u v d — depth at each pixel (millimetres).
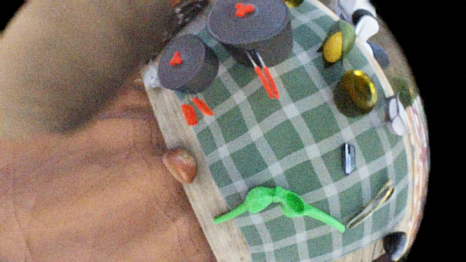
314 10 125
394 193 80
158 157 454
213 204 376
